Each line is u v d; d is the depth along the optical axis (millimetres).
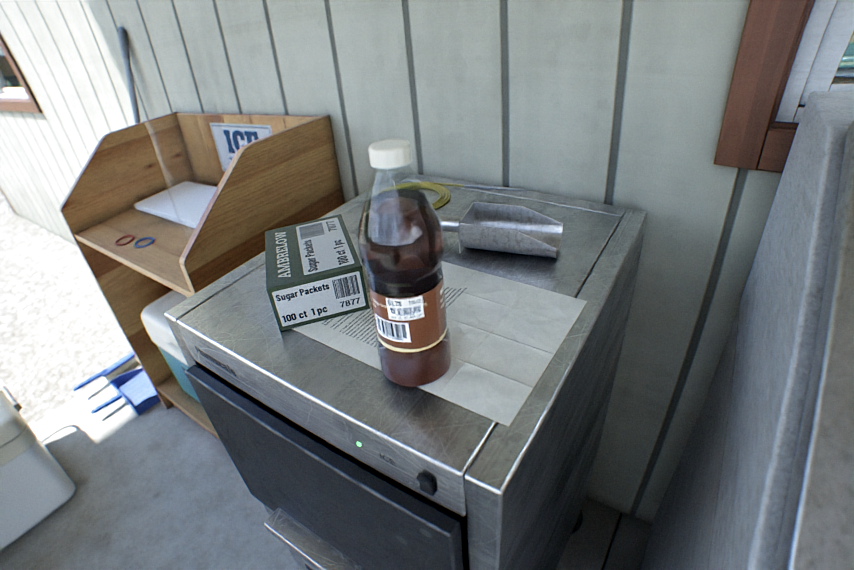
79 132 2017
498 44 762
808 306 342
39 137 2408
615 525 1152
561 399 441
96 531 1242
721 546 368
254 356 499
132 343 1481
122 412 1654
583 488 1002
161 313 1351
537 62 742
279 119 1149
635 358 924
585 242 647
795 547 261
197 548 1187
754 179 641
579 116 749
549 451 464
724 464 463
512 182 888
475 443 379
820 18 520
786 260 440
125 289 1420
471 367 456
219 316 571
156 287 1515
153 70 1395
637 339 900
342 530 553
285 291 509
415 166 1001
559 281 570
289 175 1008
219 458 1451
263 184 954
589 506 1208
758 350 463
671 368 886
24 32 1827
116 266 1378
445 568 428
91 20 1464
